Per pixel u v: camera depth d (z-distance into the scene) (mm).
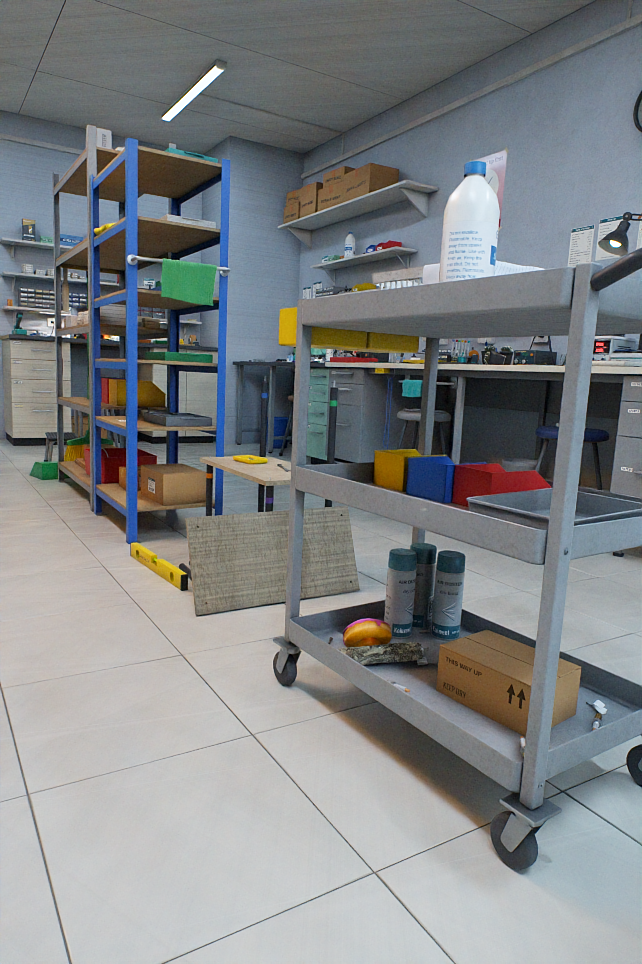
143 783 1108
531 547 878
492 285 909
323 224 5868
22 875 898
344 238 5697
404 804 1085
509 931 843
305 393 1356
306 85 4743
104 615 1843
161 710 1348
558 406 3772
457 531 989
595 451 3114
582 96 3636
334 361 4460
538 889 916
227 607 1911
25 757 1166
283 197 6177
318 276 6091
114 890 879
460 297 959
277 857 953
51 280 5832
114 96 5093
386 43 4094
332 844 985
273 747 1232
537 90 3893
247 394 6317
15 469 4250
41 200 5732
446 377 4538
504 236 4160
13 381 5291
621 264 762
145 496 2840
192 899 871
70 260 3587
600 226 3574
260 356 6322
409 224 4947
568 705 1135
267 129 5636
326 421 4823
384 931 834
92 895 869
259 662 1590
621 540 971
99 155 2973
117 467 3228
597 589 2287
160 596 2017
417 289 1032
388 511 1120
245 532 1983
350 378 4308
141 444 5930
